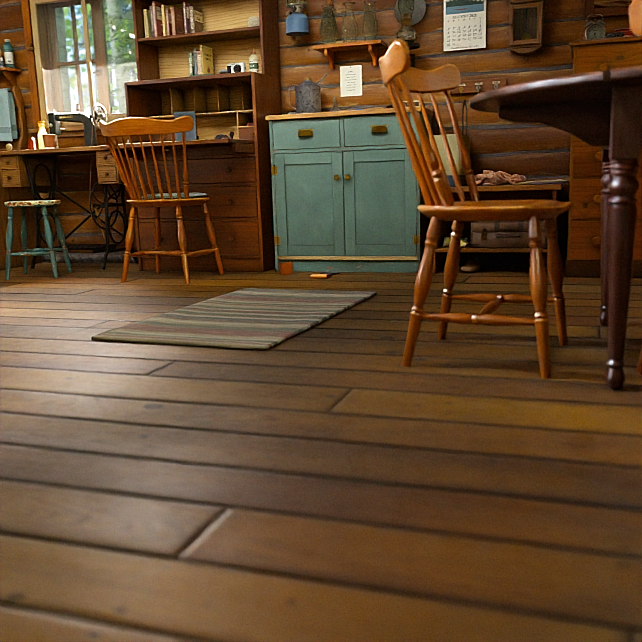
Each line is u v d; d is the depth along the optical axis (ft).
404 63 6.169
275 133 13.838
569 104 6.933
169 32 14.949
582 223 12.136
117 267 16.000
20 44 16.662
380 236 13.588
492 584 3.237
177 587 3.296
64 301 11.550
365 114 13.194
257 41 14.791
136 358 7.637
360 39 14.238
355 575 3.344
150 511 4.068
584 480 4.289
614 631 2.881
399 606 3.093
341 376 6.679
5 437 5.357
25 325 9.662
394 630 2.931
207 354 7.717
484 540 3.623
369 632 2.924
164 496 4.261
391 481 4.357
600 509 3.915
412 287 11.822
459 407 5.696
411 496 4.144
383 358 7.291
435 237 6.744
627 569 3.324
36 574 3.450
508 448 4.814
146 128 12.457
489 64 13.547
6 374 7.155
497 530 3.722
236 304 10.589
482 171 13.952
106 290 12.607
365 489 4.257
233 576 3.371
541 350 6.378
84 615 3.107
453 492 4.179
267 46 14.165
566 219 13.628
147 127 12.450
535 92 5.919
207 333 8.641
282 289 11.769
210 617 3.061
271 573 3.395
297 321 9.123
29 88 16.816
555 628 2.911
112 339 8.511
